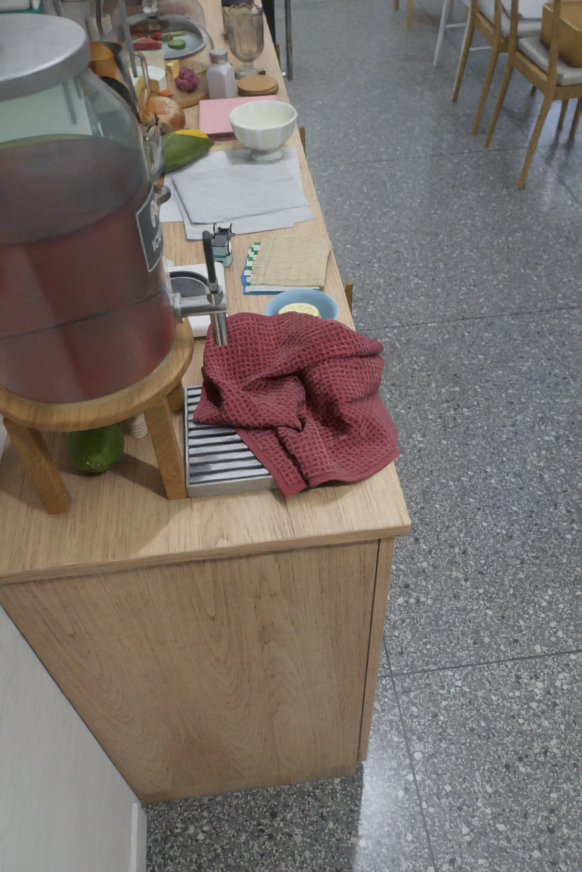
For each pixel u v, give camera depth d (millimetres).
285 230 1137
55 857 858
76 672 912
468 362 2207
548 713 1452
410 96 3641
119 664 910
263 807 1350
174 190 1237
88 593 774
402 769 1388
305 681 1020
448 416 2048
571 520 1780
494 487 1862
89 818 1015
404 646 1565
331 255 1082
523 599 1633
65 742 946
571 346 2240
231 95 1503
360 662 994
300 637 914
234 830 1325
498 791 1354
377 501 753
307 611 865
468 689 1493
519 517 1793
